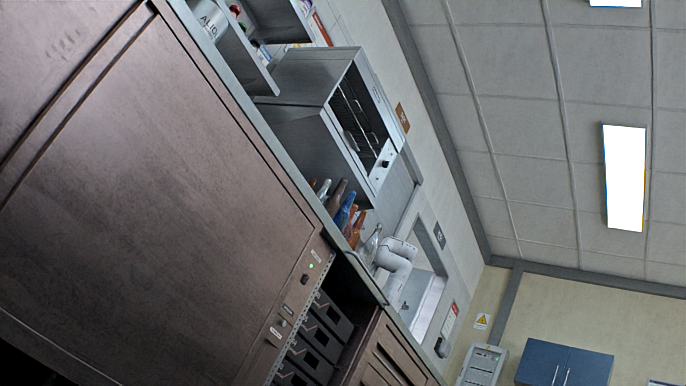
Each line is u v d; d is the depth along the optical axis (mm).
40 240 984
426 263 4868
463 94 3801
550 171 4035
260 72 2191
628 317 4484
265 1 2327
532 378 4239
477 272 5267
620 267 4604
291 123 2359
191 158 1286
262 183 1501
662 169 3457
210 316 1389
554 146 3801
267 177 1515
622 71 3010
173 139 1236
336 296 2249
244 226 1461
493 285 5243
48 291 1005
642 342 4291
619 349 4346
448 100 3928
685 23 2549
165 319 1266
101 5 1063
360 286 2055
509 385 4567
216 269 1392
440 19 3357
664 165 3419
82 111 1034
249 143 1442
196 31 1242
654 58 2818
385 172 2658
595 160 3713
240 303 1478
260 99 2394
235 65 2225
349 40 3073
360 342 2075
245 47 2053
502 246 5215
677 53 2717
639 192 3706
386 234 3617
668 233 3938
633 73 2981
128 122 1129
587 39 2959
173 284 1278
